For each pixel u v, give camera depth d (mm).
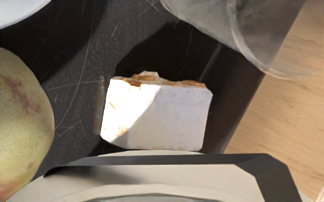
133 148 490
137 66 503
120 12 492
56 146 493
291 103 546
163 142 496
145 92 483
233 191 166
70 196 136
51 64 482
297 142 527
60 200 136
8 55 426
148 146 492
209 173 171
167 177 168
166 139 496
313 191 500
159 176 169
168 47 508
